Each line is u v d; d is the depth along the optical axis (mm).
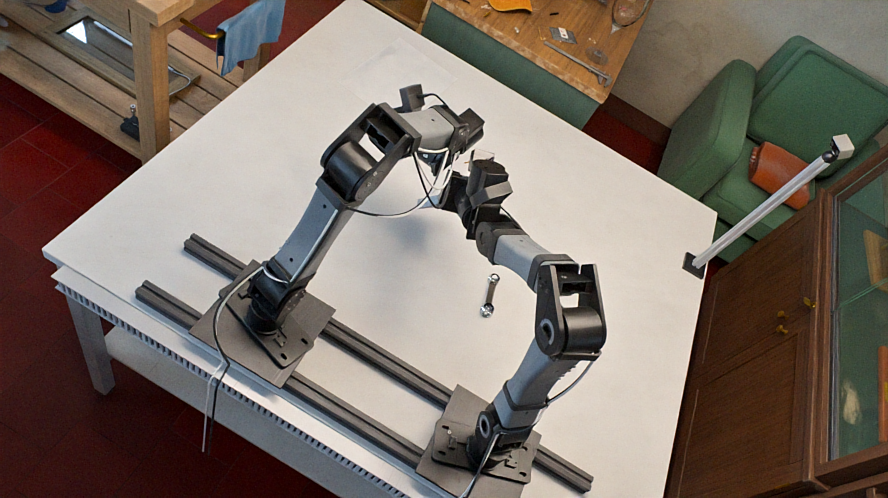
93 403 1655
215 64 2206
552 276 837
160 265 1163
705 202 2432
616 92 3063
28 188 1934
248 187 1324
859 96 2367
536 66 1819
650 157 3068
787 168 2478
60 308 1764
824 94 2400
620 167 1773
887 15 2370
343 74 1618
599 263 1533
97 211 1183
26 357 1665
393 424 1136
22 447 1548
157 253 1174
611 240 1593
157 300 1092
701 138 2376
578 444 1235
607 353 1385
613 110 3134
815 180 2664
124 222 1188
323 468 1528
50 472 1538
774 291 2052
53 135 2067
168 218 1222
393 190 1450
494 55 1855
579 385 1313
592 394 1311
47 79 1942
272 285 1019
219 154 1348
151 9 1388
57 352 1697
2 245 1811
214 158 1338
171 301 1100
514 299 1386
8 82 2125
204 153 1337
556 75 1797
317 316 1167
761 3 2528
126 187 1231
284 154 1406
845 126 2444
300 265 993
